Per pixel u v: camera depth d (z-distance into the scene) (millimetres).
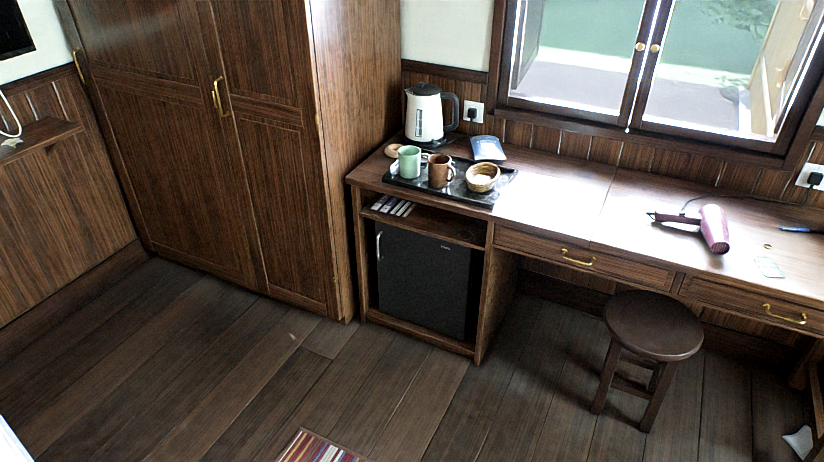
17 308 2253
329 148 1891
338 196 2034
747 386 2145
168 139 2192
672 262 1577
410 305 2256
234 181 2149
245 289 2610
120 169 2456
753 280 1508
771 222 1738
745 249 1623
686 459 1893
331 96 1818
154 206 2498
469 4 1988
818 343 1993
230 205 2235
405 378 2178
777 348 2148
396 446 1933
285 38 1674
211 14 1749
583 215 1771
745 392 2122
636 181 1947
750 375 2189
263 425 2003
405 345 2320
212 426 1999
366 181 1948
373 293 2409
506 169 1990
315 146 1851
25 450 1921
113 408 2063
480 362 2236
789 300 1482
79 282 2471
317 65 1703
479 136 2160
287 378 2178
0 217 2100
